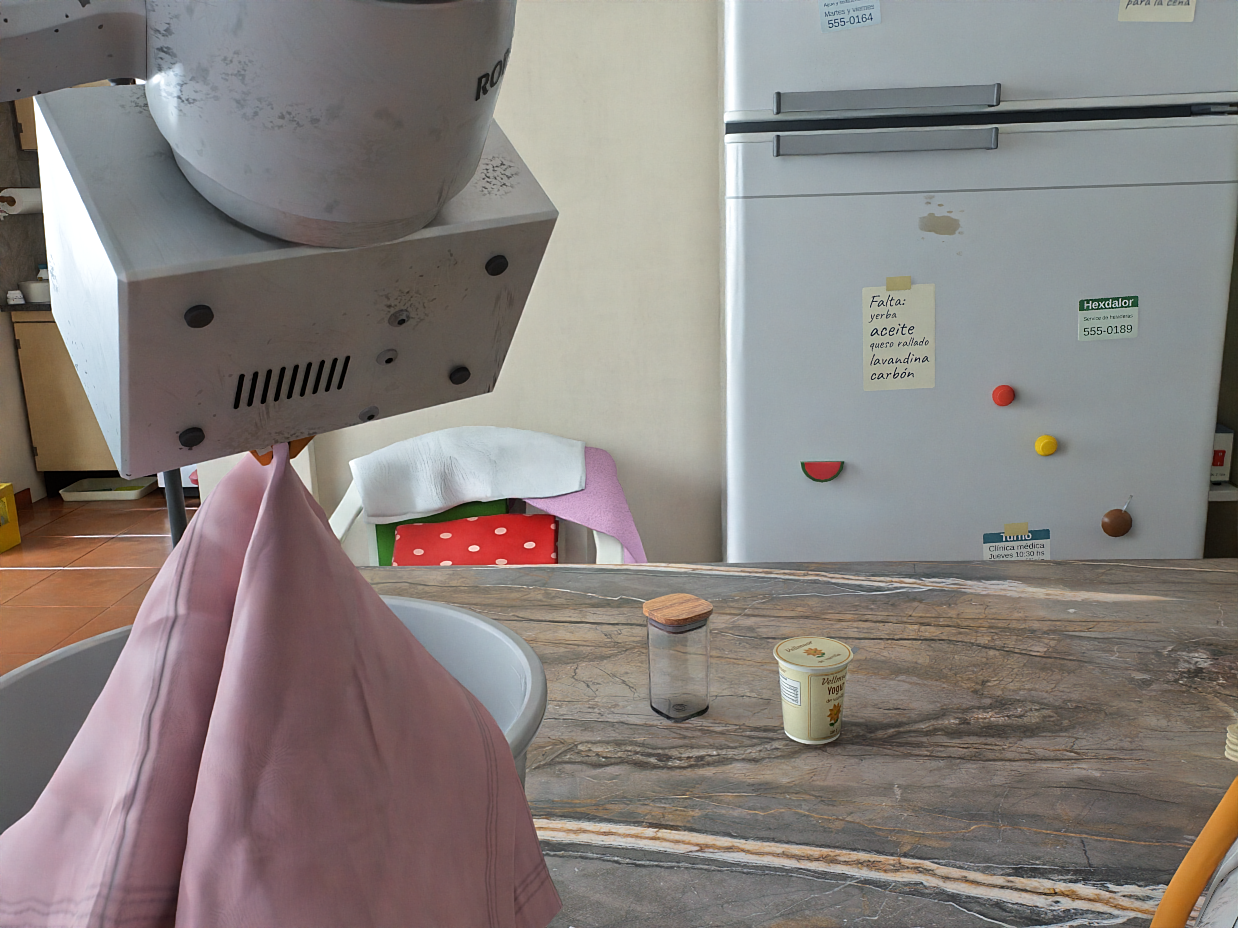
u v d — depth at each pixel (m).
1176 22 1.392
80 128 0.249
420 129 0.228
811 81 1.436
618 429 2.275
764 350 1.522
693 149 2.135
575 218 2.180
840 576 1.375
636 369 2.243
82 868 0.374
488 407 2.282
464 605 1.315
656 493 2.302
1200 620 1.211
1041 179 1.446
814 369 1.524
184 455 0.286
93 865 0.367
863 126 1.507
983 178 1.450
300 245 0.250
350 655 0.357
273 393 0.285
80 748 0.388
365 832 0.342
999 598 1.289
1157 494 1.533
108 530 4.511
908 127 1.443
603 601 1.315
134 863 0.322
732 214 1.490
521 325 2.237
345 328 0.279
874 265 1.485
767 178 1.468
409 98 0.220
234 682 0.327
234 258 0.242
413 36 0.211
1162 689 1.053
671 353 2.231
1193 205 1.441
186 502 4.889
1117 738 0.965
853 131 1.447
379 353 0.294
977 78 1.422
